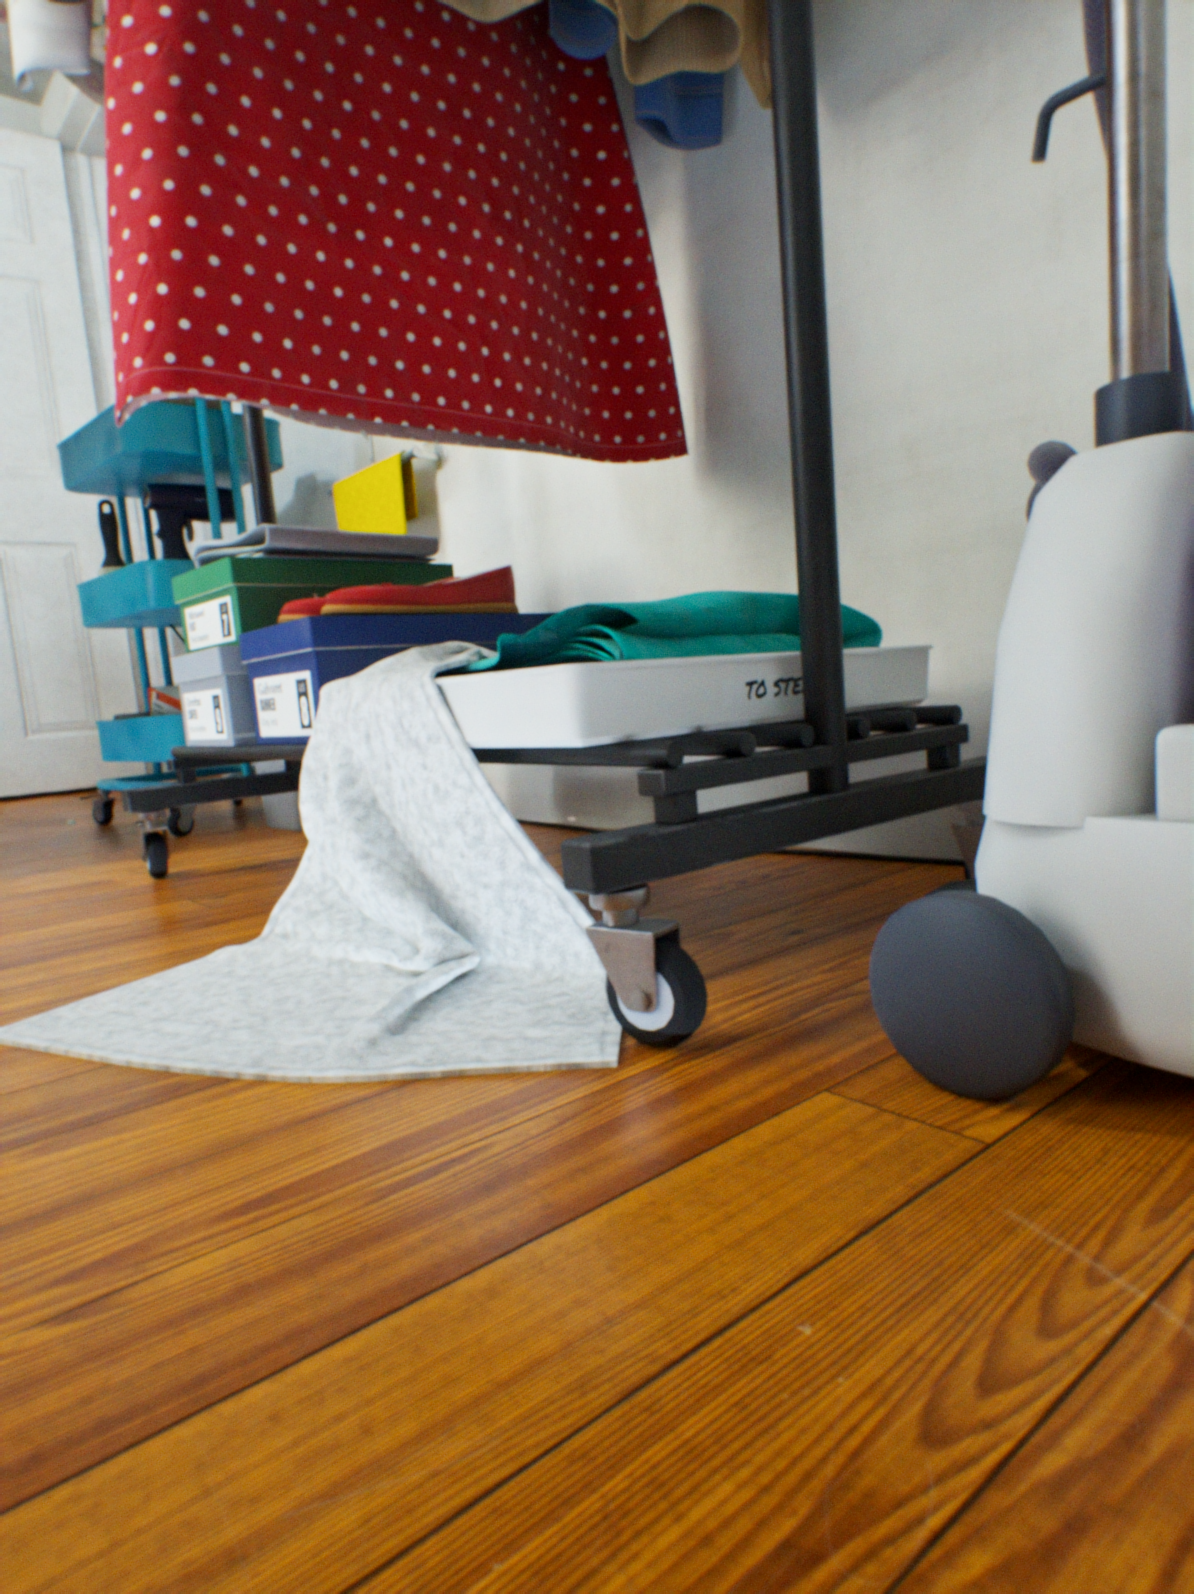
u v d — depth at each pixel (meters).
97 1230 0.409
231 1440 0.285
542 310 1.051
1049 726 0.454
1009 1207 0.374
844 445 1.059
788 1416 0.277
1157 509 0.442
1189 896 0.402
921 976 0.475
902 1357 0.297
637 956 0.552
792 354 0.649
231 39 0.825
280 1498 0.262
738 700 0.678
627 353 1.156
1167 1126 0.427
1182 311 0.800
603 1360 0.306
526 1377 0.301
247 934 0.939
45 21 0.926
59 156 2.985
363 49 0.902
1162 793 0.415
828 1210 0.382
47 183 2.972
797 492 0.662
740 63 0.985
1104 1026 0.440
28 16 0.929
